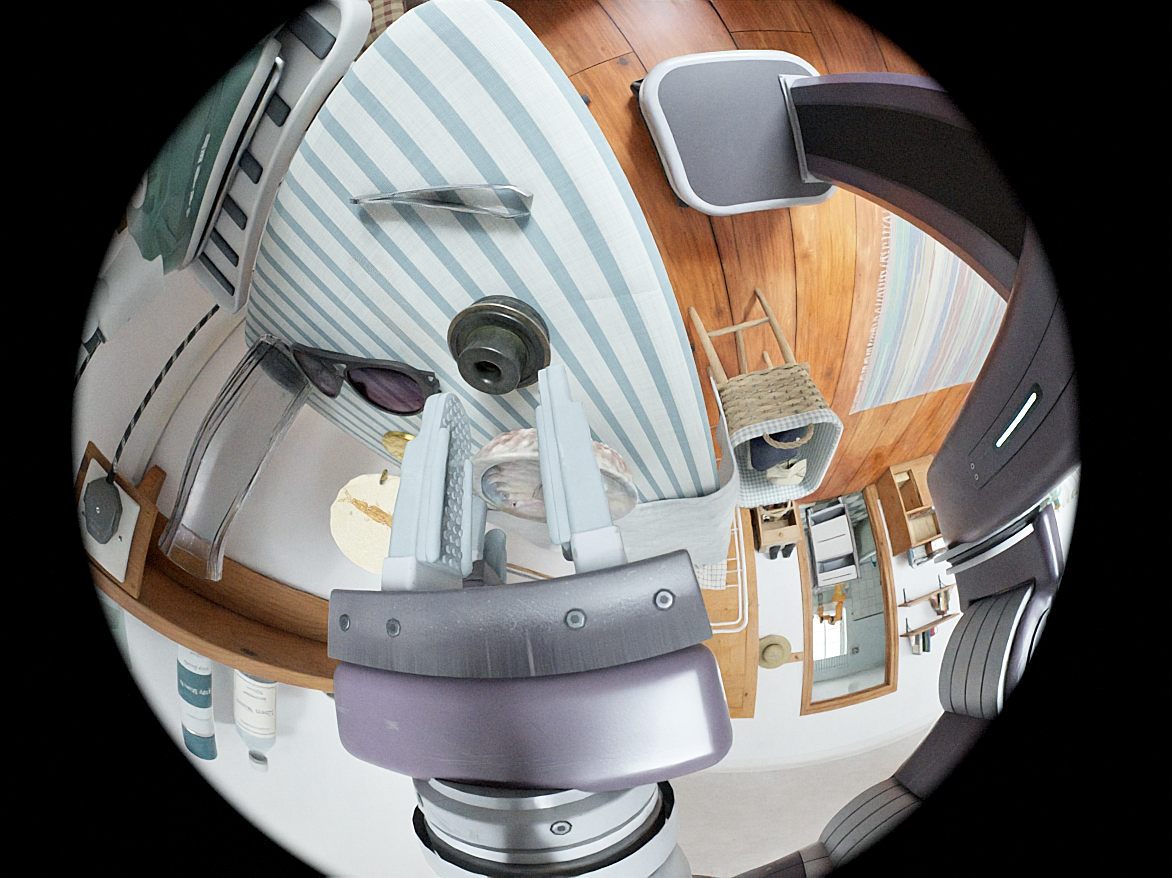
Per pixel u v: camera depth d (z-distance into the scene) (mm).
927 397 937
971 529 55
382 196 78
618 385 176
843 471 1763
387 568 65
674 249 793
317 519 344
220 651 78
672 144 383
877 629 2209
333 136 51
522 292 129
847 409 1216
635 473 271
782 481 704
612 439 227
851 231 531
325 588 321
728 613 2007
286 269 105
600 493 75
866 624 2384
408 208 91
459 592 54
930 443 1246
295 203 72
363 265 113
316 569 318
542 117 62
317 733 175
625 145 537
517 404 203
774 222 624
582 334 147
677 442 220
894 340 777
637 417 200
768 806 515
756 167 373
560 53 303
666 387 172
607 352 156
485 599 52
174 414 134
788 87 176
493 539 341
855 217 484
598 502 73
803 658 1517
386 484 242
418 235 103
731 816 549
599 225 98
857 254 584
